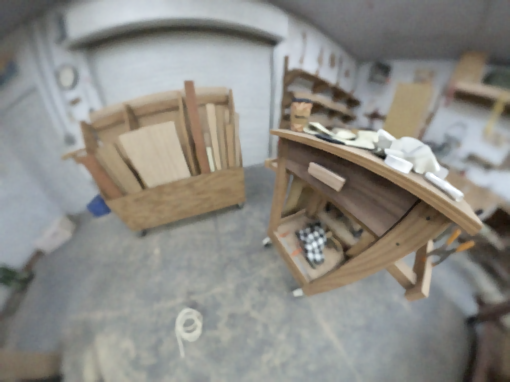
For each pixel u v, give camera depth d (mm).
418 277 104
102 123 450
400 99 462
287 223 850
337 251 635
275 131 366
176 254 810
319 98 1460
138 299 488
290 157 397
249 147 1917
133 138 457
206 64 940
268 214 1198
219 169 879
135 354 237
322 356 304
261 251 868
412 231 113
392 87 1138
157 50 622
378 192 165
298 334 417
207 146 727
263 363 313
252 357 338
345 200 242
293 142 358
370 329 339
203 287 636
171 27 515
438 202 61
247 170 2089
